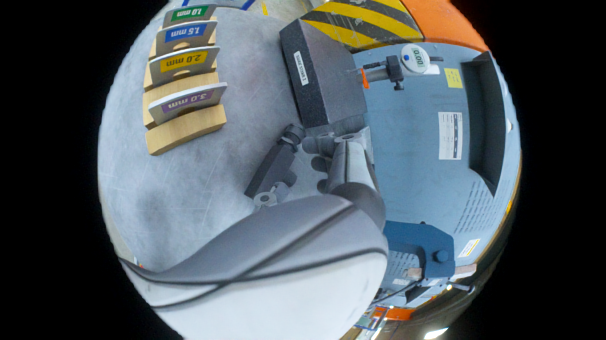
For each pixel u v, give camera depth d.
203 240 0.102
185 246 0.082
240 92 0.139
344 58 0.257
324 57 0.184
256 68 0.152
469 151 0.255
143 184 0.053
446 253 0.171
